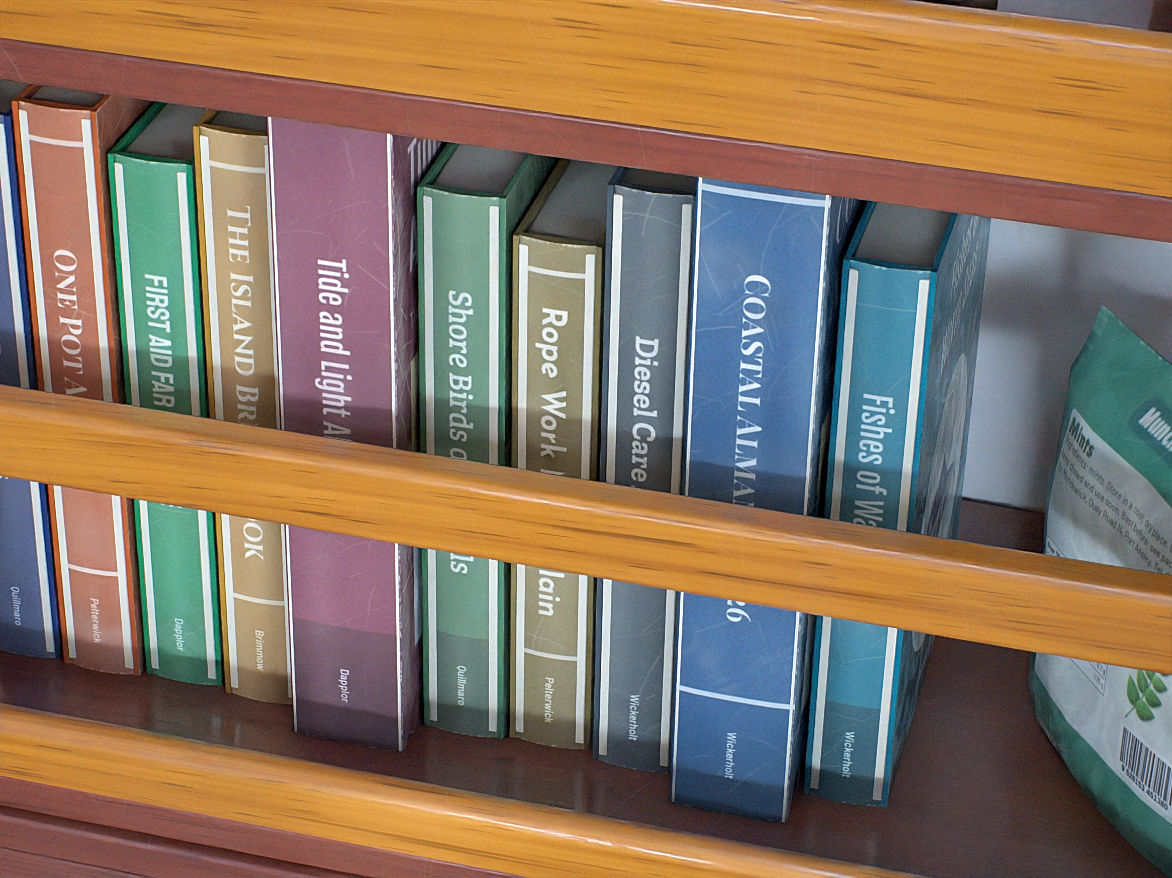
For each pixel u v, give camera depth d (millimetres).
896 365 950
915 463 969
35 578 1092
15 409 980
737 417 955
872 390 957
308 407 998
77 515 1068
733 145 845
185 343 1020
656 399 977
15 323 1033
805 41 822
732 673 1009
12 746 1043
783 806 1034
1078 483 1007
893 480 973
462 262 972
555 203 991
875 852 1025
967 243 1011
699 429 961
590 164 1015
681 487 994
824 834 1033
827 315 939
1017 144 822
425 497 952
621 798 1048
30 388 1047
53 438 980
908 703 1064
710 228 922
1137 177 817
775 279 924
